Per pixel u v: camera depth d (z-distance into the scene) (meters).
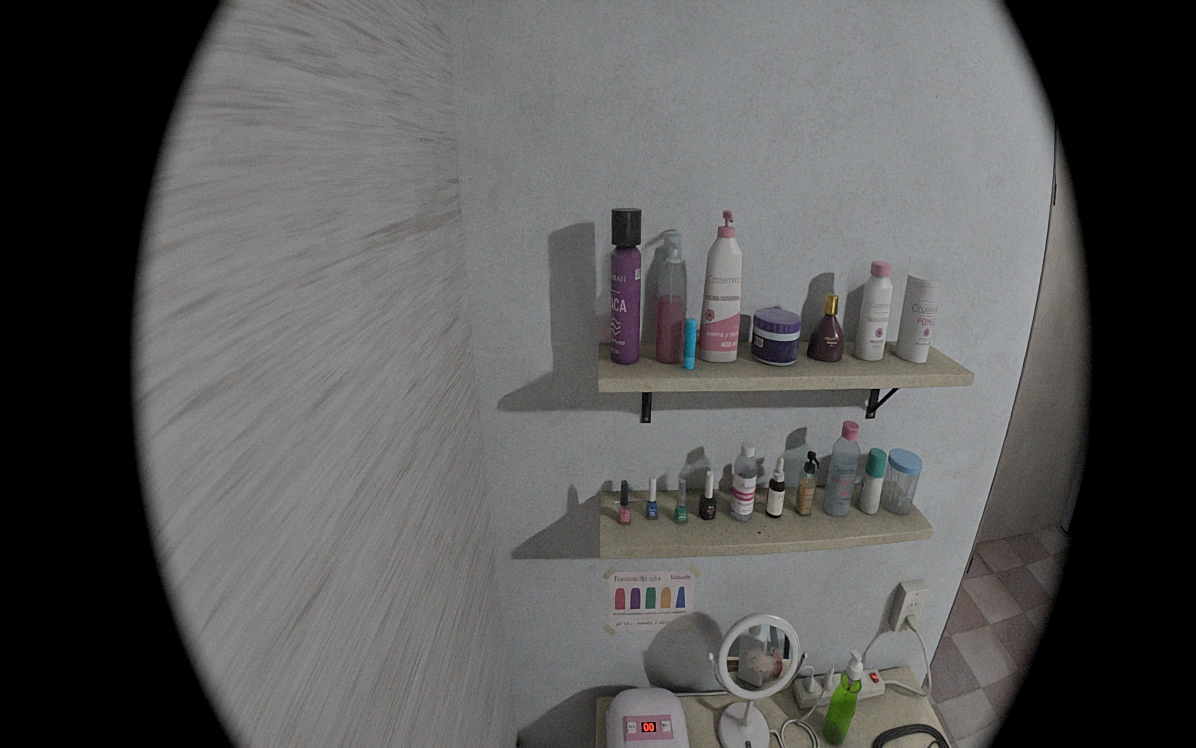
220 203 0.245
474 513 0.821
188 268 0.221
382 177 0.471
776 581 1.010
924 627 1.085
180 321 0.216
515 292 0.798
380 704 0.439
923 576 1.028
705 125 0.722
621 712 0.960
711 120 0.720
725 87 0.705
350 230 0.409
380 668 0.445
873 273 0.720
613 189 0.750
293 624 0.311
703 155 0.736
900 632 1.084
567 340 0.827
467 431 0.785
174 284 0.210
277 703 0.280
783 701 1.053
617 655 1.067
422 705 0.549
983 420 0.901
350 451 0.409
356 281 0.422
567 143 0.727
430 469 0.612
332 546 0.372
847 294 0.811
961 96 0.705
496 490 0.919
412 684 0.523
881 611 1.056
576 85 0.701
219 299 0.248
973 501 0.966
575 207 0.757
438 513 0.639
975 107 0.710
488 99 0.703
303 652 0.320
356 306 0.422
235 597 0.252
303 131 0.330
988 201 0.760
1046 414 2.250
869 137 0.729
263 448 0.289
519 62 0.688
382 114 0.465
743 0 0.666
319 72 0.345
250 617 0.264
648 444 0.895
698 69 0.697
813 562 0.997
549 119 0.715
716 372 0.710
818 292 0.809
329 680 0.352
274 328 0.303
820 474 0.926
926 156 0.738
